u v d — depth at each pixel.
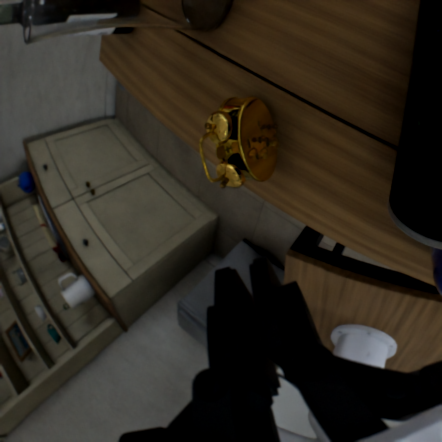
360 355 0.303
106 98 1.404
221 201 1.348
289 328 0.057
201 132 0.320
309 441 0.142
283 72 0.275
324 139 0.277
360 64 0.255
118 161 1.211
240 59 0.285
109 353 0.438
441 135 0.154
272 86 0.282
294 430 0.373
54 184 0.729
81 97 1.181
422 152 0.165
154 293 0.891
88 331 0.438
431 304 0.315
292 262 0.354
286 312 0.063
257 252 1.304
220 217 1.380
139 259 0.826
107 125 1.369
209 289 0.954
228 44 0.286
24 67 0.646
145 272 0.797
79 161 0.984
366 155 0.270
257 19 0.272
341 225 0.293
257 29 0.274
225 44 0.287
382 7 0.241
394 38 0.243
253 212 1.298
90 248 0.666
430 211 0.162
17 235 0.417
